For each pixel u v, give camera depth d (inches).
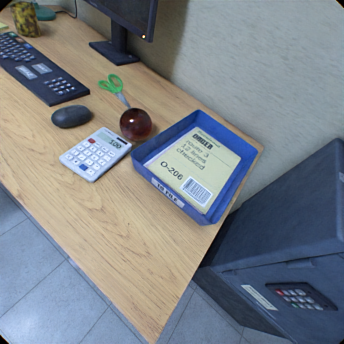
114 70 26.11
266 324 27.45
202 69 24.94
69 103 19.32
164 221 14.50
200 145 21.14
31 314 28.60
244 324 34.00
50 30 27.58
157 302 11.15
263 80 21.23
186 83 27.75
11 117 16.10
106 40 31.29
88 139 16.25
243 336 35.19
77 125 17.81
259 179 29.77
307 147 22.50
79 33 29.83
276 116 22.63
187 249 13.68
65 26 29.85
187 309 35.11
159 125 21.56
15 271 31.10
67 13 32.75
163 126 21.67
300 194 17.97
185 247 13.73
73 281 32.57
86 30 31.30
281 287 16.83
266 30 18.52
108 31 31.16
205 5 20.48
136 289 11.23
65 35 28.02
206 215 15.86
